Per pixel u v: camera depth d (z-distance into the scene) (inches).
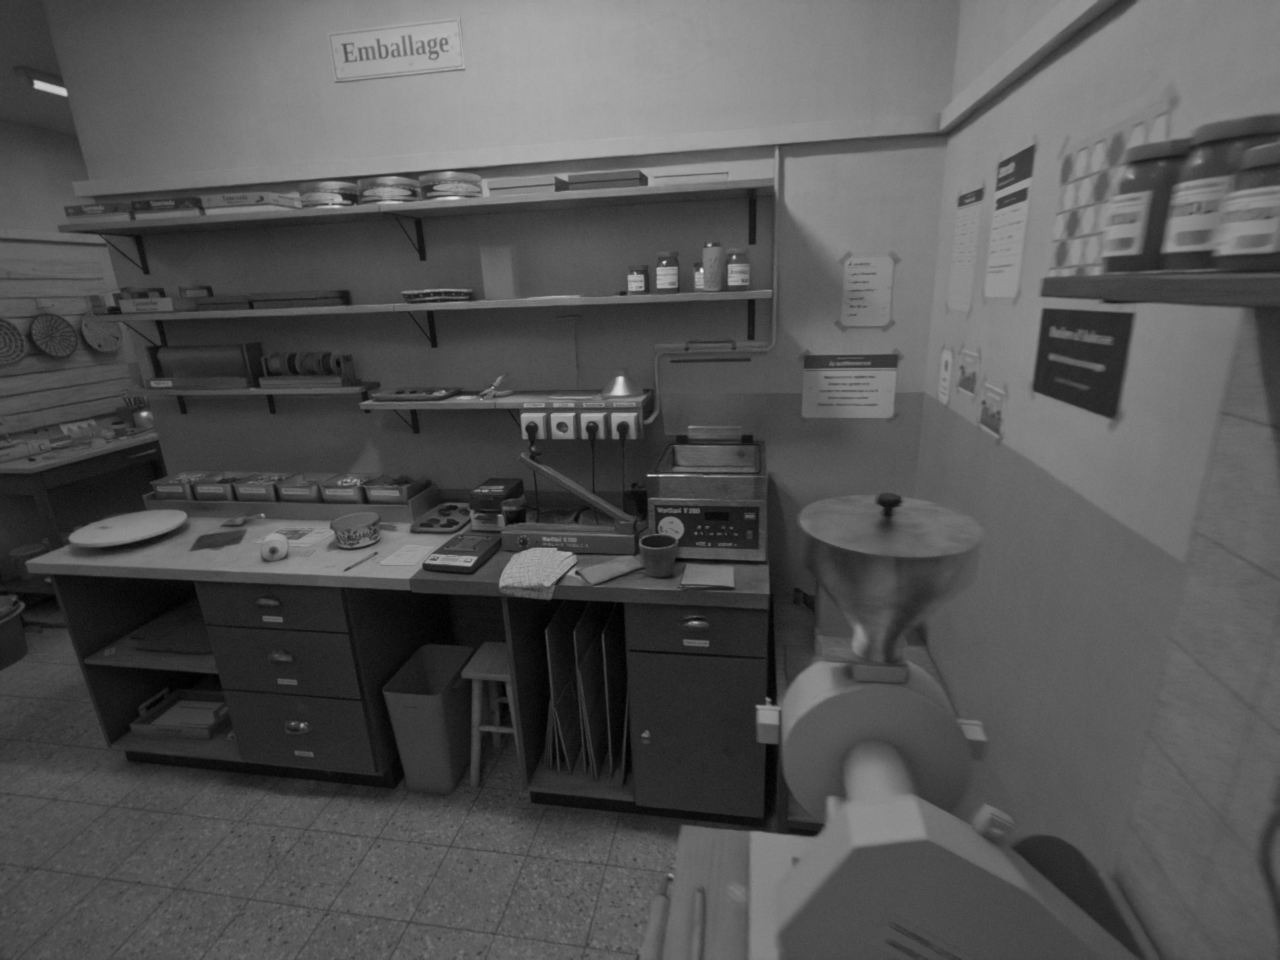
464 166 82.60
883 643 29.59
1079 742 42.67
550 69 78.87
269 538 79.42
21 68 111.60
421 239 87.52
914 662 75.58
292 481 97.79
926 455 81.37
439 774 86.36
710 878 38.47
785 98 75.58
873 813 22.81
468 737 91.98
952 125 70.02
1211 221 21.60
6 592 142.15
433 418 95.38
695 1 74.23
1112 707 38.83
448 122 82.70
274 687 83.61
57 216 153.71
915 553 25.61
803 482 88.85
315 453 100.59
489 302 79.12
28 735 103.46
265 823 84.20
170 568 78.90
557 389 90.88
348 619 78.96
